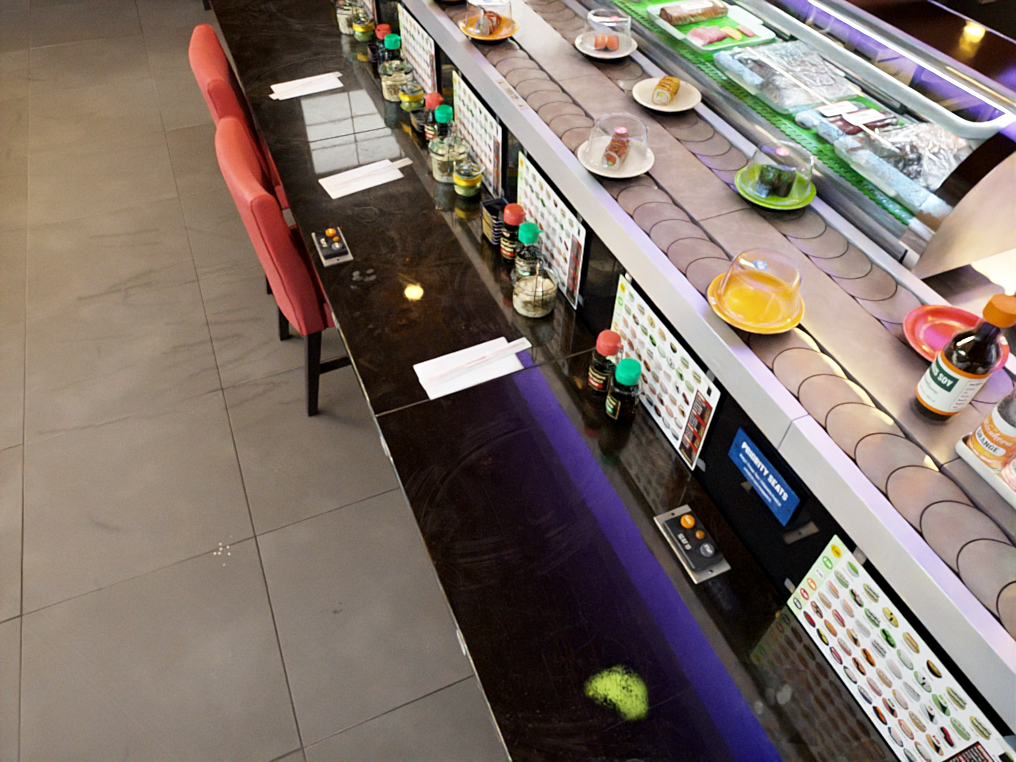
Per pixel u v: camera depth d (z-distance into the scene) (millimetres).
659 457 1369
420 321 1606
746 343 1123
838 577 1031
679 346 1257
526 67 1734
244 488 2158
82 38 4185
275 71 2394
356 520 2090
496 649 1118
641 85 1622
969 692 876
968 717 876
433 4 1967
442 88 2103
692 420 1289
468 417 1425
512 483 1323
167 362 2493
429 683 1787
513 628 1141
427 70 2154
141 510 2099
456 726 1721
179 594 1929
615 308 1446
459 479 1327
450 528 1258
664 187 1394
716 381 1199
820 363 1092
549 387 1482
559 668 1100
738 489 1231
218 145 1892
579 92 1646
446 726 1721
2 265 2819
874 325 1145
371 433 2303
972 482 947
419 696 1765
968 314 1128
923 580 867
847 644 1057
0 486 2144
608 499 1304
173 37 4217
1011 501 917
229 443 2267
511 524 1266
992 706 823
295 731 1707
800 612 1146
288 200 1910
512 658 1109
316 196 1920
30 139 3441
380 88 2329
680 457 1393
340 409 2366
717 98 1593
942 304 1181
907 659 947
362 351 1540
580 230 1493
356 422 2331
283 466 2211
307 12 2720
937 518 914
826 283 1211
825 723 1054
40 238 2936
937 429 1005
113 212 3064
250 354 2524
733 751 1027
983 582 856
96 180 3221
